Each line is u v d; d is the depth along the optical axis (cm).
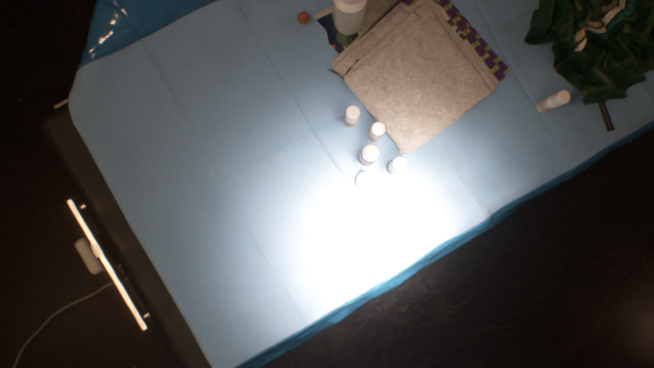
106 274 165.6
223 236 89.1
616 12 88.9
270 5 91.1
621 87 89.1
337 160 90.7
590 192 166.0
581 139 91.5
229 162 89.9
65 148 88.4
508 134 91.4
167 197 88.9
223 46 91.1
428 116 87.3
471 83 87.7
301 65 91.2
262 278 89.2
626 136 93.2
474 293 165.4
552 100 84.8
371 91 88.0
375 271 90.1
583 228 165.7
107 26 85.4
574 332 165.1
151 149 89.2
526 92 91.5
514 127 91.5
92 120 88.9
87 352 165.1
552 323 165.2
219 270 88.7
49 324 165.3
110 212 88.3
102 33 85.6
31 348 165.1
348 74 87.2
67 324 165.3
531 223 165.8
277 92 90.8
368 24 91.5
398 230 90.3
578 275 165.5
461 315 165.2
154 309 88.0
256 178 90.1
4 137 166.4
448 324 165.2
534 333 165.1
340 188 90.7
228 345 87.6
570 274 165.5
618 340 165.1
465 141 91.2
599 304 165.3
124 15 85.2
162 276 88.1
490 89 88.6
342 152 90.8
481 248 165.6
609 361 164.9
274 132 90.8
